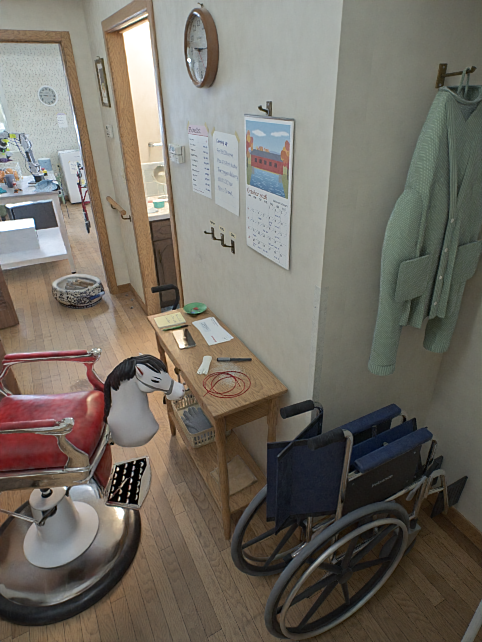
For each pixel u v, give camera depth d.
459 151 1.077
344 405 1.521
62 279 3.897
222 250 1.794
